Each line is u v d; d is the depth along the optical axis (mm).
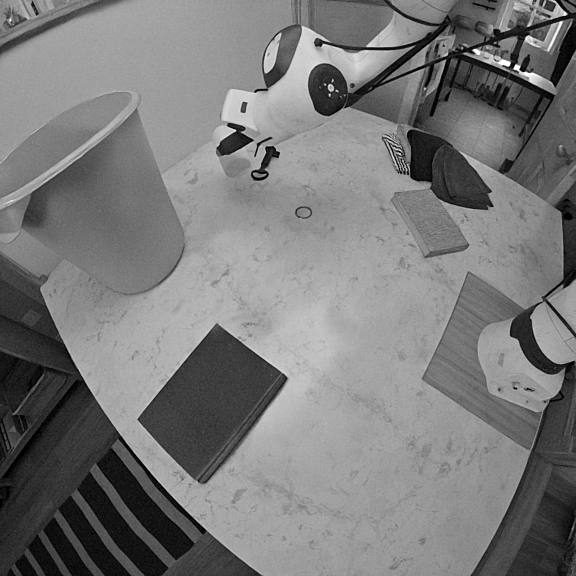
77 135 395
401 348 454
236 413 378
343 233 592
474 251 553
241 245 588
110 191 314
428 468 344
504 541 679
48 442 1007
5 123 314
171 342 481
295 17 704
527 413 353
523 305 474
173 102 635
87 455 995
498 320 452
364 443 377
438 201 604
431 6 161
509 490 297
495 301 474
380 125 855
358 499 331
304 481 353
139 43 441
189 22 492
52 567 637
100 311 522
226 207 654
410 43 221
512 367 337
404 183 678
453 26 2475
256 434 395
